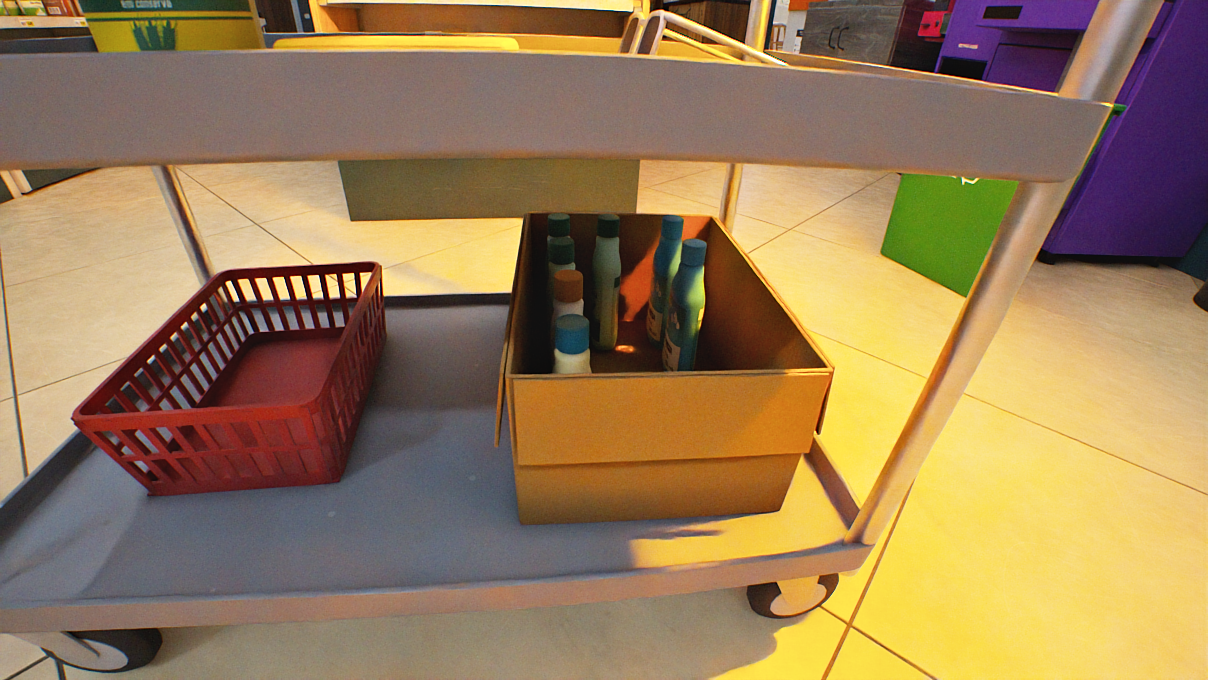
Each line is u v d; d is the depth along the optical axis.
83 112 0.168
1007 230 0.267
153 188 1.743
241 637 0.481
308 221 1.484
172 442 0.481
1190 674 0.480
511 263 1.275
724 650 0.504
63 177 1.793
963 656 0.500
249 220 1.480
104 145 0.175
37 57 0.156
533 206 1.543
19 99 0.162
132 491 0.445
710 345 0.687
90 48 0.490
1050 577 0.580
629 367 0.651
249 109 0.177
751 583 0.423
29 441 0.679
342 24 1.365
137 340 0.914
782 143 0.212
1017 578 0.579
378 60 0.174
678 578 0.401
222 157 0.185
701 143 0.208
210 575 0.383
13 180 1.605
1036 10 1.309
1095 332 1.143
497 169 1.464
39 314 0.976
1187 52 1.145
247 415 0.399
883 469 0.387
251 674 0.453
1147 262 1.599
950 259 1.270
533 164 1.470
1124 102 1.226
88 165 0.179
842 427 0.809
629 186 1.547
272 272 0.621
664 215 0.663
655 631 0.519
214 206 1.584
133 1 0.196
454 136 0.194
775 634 0.520
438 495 0.471
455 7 1.511
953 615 0.539
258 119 0.179
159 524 0.418
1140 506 0.681
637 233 0.674
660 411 0.374
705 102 0.198
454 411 0.572
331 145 0.189
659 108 0.198
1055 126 0.221
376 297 0.631
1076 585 0.571
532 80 0.186
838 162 0.221
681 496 0.445
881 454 0.759
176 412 0.386
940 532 0.637
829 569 0.430
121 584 0.369
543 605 0.399
